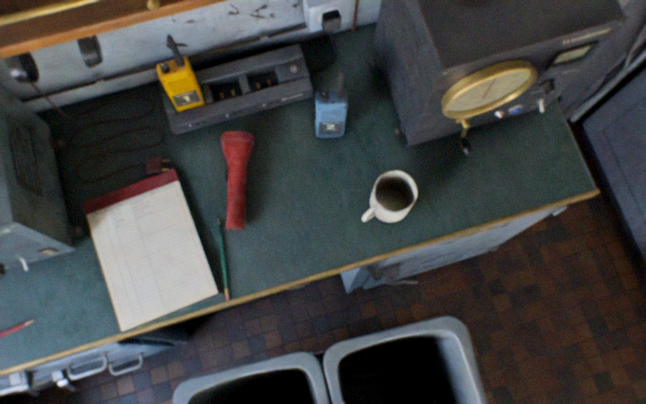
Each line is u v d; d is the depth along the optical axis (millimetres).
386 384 1791
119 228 1139
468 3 898
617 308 1968
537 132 1210
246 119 1215
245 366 1071
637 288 1986
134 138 1202
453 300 1972
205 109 1174
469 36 890
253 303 1966
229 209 1126
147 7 646
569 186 1180
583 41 932
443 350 1214
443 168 1189
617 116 1873
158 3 644
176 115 1171
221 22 1110
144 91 1230
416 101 1053
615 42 1691
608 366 1919
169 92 1094
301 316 1955
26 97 1156
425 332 1095
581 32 895
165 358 1918
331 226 1156
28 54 991
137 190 1158
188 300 1102
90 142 1199
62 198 1147
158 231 1138
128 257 1124
